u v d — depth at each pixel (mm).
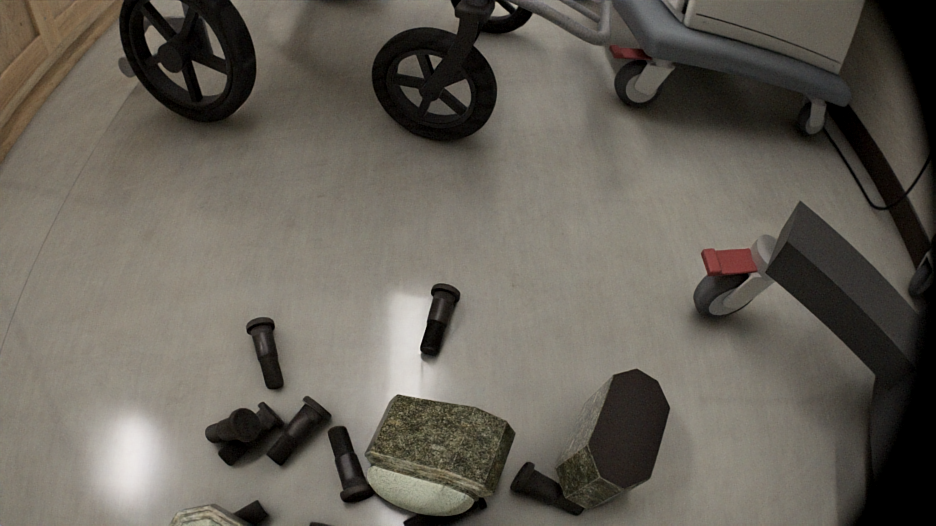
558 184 710
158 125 833
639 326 560
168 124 832
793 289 411
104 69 1011
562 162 740
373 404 514
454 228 662
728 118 835
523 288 601
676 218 667
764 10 612
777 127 830
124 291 604
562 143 768
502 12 1069
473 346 555
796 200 693
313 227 667
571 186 708
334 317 581
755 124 829
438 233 657
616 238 646
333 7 1099
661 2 751
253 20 1083
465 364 541
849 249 382
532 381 525
